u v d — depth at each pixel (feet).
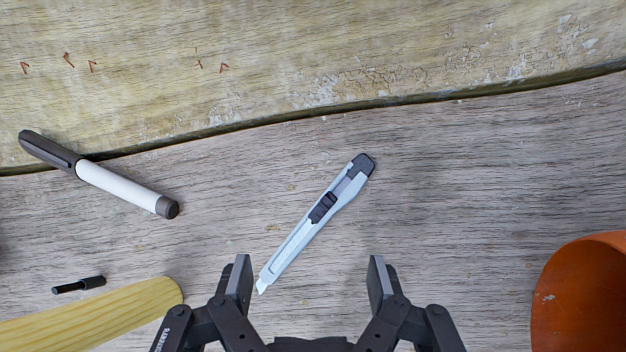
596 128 0.547
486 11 0.502
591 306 0.613
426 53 0.536
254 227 0.735
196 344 0.456
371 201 0.674
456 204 0.649
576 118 0.545
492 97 0.550
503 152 0.588
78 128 0.683
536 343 0.650
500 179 0.611
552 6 0.491
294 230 0.705
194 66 0.597
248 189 0.697
